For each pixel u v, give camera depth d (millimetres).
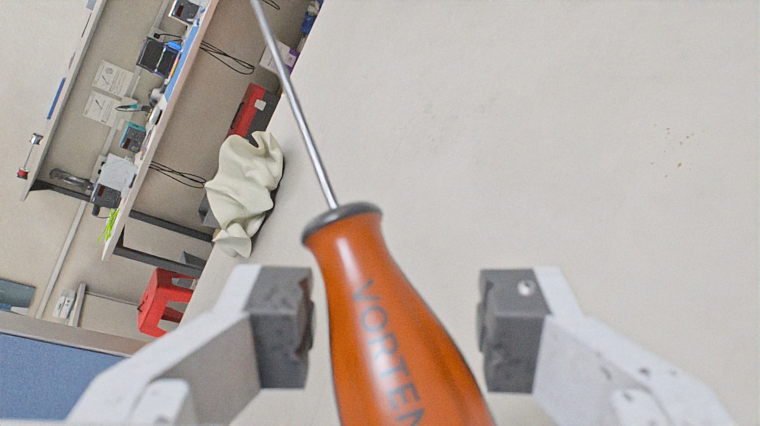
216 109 3043
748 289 180
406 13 498
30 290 2943
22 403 579
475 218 314
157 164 3012
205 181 3022
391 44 503
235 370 88
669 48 240
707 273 194
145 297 2726
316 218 102
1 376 602
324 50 671
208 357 81
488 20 375
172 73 2500
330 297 100
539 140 291
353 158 487
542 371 89
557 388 86
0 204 2770
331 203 109
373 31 553
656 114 234
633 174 234
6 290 2895
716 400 67
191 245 3234
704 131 213
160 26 2801
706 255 196
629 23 265
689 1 240
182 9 2532
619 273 224
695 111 219
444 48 415
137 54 2801
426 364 89
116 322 2853
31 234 2872
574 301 88
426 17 460
